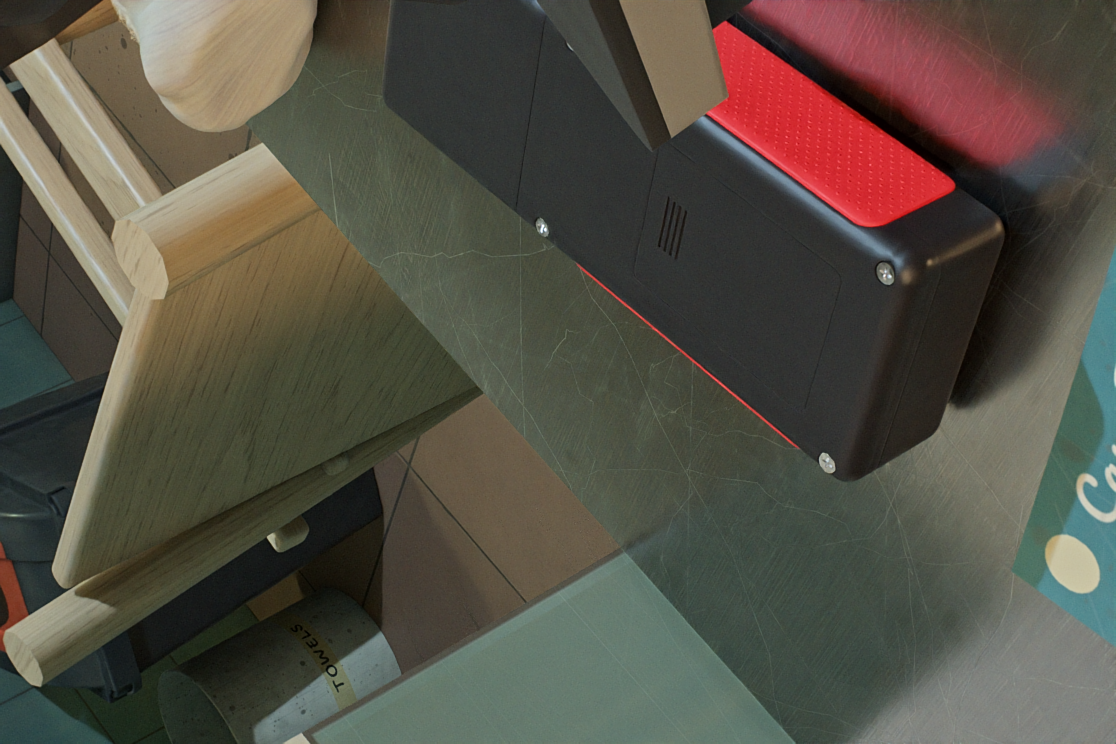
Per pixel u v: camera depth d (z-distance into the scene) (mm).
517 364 502
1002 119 357
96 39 2696
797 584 451
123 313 1126
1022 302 370
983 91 358
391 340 973
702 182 376
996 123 359
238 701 2572
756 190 365
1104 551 375
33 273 3152
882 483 417
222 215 702
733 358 388
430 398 1086
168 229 690
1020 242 365
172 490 950
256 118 554
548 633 483
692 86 133
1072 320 362
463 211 495
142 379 822
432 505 2474
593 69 141
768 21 393
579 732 467
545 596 490
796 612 455
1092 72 338
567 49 392
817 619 450
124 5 487
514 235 483
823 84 388
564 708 470
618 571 500
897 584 425
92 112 1137
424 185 504
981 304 369
